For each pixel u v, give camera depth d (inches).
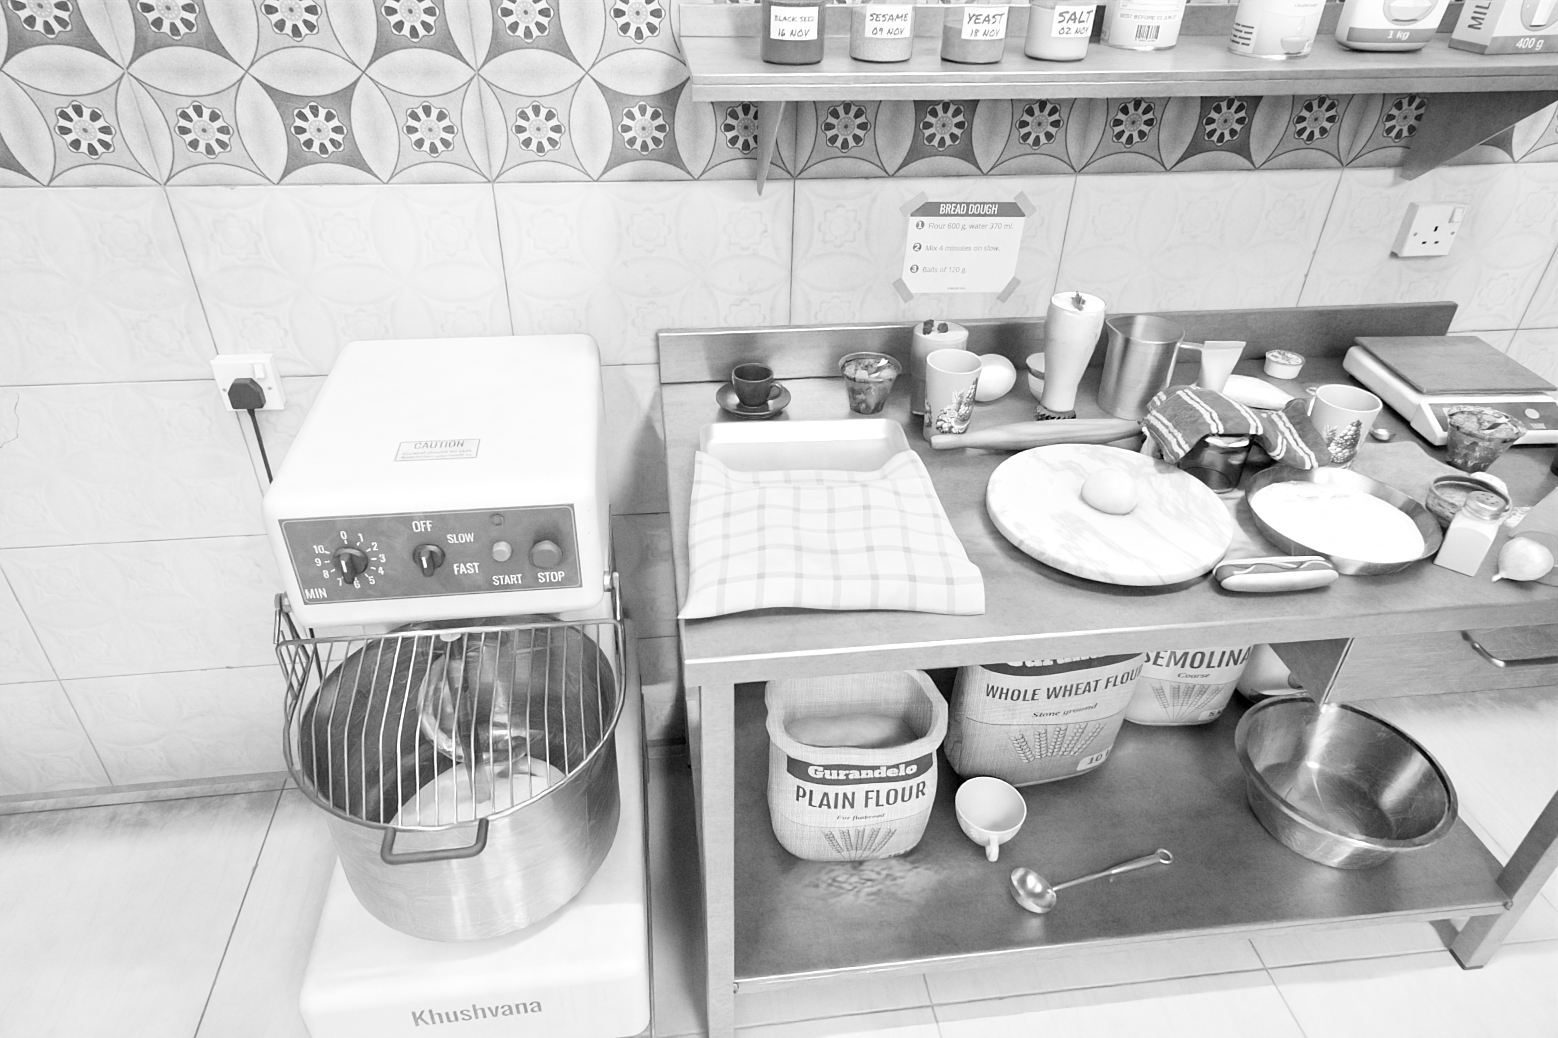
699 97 46.35
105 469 64.87
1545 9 52.30
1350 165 64.20
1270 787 65.99
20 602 69.58
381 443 48.67
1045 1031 65.39
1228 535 49.42
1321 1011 67.01
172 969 67.84
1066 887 65.24
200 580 70.44
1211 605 47.09
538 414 51.43
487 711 60.99
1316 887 65.72
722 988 59.49
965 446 57.77
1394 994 68.15
